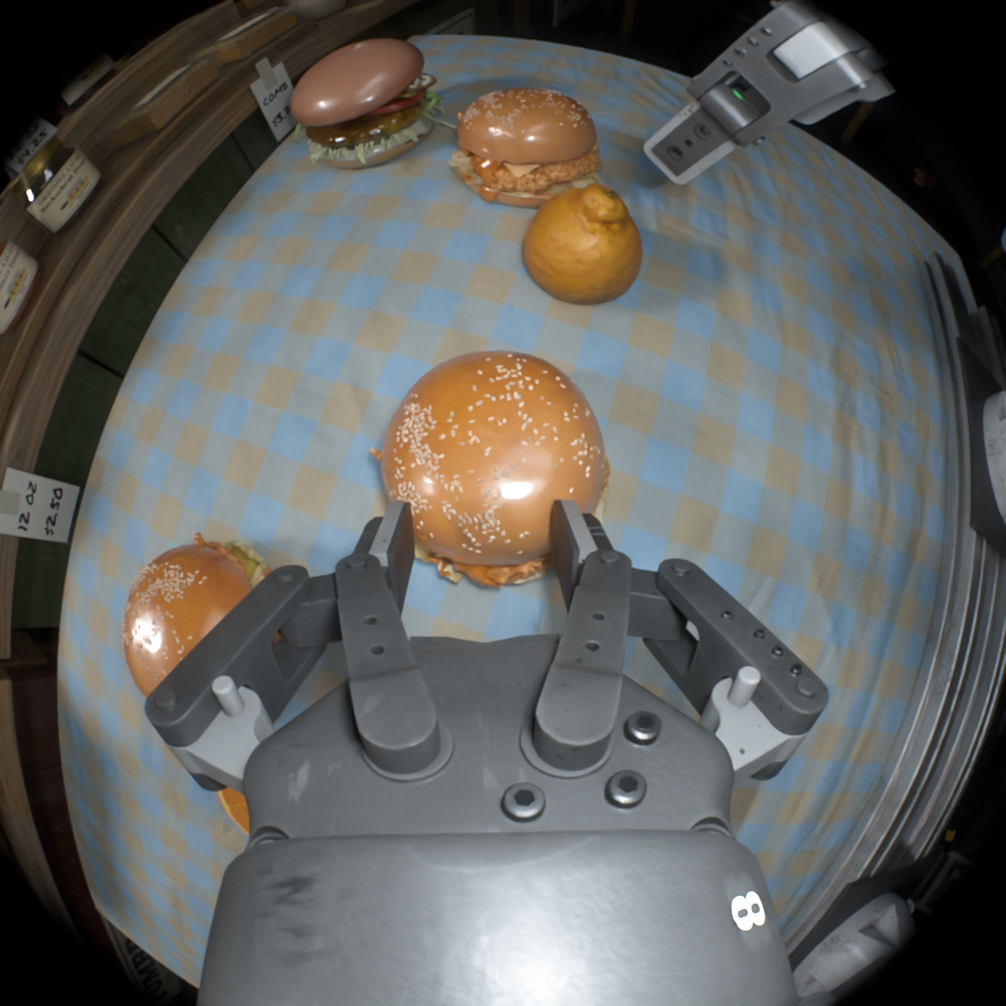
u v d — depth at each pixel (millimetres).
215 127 236
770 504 234
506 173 234
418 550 217
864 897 140
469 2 416
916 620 217
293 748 61
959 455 216
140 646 160
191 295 269
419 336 254
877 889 140
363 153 247
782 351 247
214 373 257
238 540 241
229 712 71
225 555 197
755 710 72
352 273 263
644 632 112
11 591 202
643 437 241
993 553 209
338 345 255
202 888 204
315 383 252
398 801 54
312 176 282
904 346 247
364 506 241
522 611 231
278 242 271
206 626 167
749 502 234
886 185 1215
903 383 242
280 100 280
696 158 105
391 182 275
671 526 234
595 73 300
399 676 67
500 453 166
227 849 211
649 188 268
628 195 267
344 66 184
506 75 300
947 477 229
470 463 167
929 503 228
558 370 187
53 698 269
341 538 239
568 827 50
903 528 227
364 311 258
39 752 229
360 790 55
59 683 230
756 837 203
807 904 180
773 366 245
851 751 207
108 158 206
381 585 103
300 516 241
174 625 163
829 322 250
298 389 252
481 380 175
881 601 221
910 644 215
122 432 256
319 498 242
